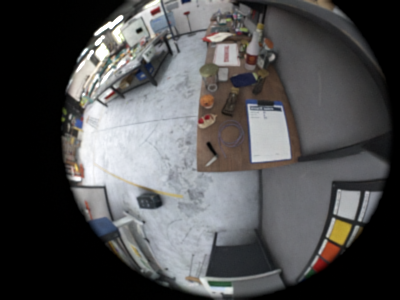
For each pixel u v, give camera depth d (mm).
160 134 1443
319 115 322
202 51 2102
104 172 1139
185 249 827
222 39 867
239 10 1122
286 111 518
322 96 285
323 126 303
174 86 1729
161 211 1067
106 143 1380
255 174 1272
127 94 1798
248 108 516
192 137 1427
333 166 233
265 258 401
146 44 1048
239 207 1137
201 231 999
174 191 1192
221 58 657
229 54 676
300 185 438
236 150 460
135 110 1610
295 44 336
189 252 805
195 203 1151
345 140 185
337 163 214
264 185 1060
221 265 365
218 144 468
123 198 1032
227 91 554
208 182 1247
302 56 328
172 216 1057
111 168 1203
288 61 464
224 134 482
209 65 429
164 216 1042
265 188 1018
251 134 476
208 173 1283
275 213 673
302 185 419
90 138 1415
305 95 399
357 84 97
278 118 500
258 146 459
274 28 447
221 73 579
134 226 838
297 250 209
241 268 312
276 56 564
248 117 503
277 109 516
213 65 428
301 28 226
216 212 1115
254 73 591
